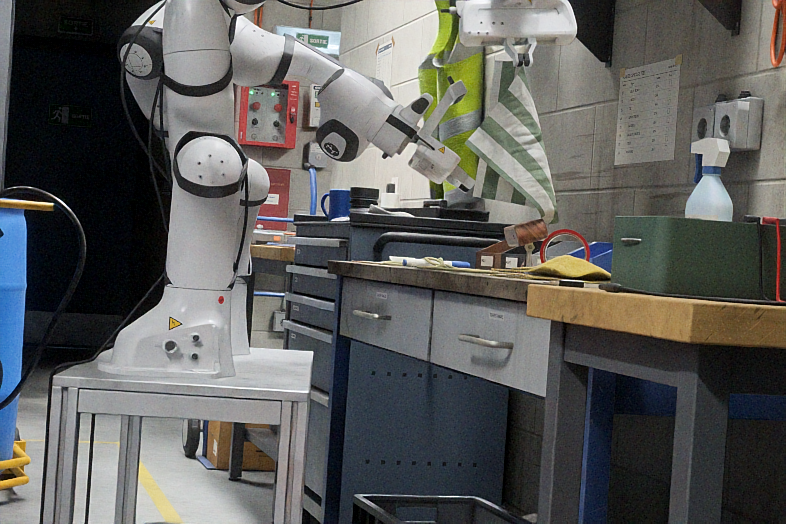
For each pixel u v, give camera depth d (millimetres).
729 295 1692
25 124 10508
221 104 2482
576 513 1861
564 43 2622
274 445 4903
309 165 5885
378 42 5516
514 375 2269
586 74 3588
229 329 2509
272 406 2329
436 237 3723
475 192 2632
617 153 3383
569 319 1748
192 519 4495
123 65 2460
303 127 7411
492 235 3834
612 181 3401
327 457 3383
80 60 10595
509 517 3219
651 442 3126
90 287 10655
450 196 4273
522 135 2543
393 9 5340
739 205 2829
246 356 2959
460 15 2595
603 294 1659
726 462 2815
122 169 10691
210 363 2458
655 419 3114
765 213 2734
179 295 2465
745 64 2841
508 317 2310
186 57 2454
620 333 1694
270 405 2329
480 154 2543
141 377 2377
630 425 3229
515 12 2601
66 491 2315
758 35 2800
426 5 4940
